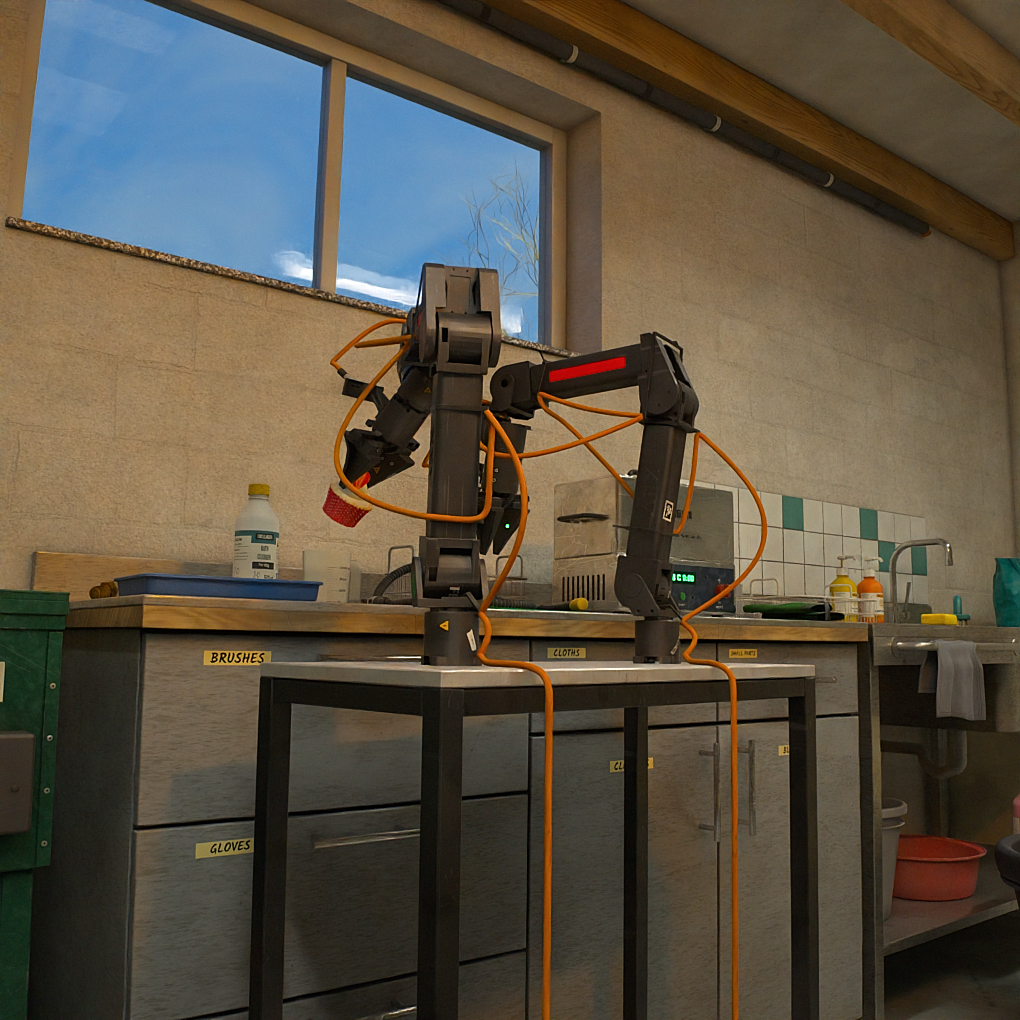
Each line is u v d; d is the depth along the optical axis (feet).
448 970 2.852
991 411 12.570
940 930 7.220
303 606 4.294
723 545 6.963
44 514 5.573
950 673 6.946
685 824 5.684
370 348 7.006
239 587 4.354
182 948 3.894
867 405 10.798
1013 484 12.733
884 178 11.077
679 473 4.577
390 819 4.526
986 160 11.365
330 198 7.470
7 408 5.504
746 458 9.428
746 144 9.722
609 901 5.279
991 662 7.902
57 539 5.604
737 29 9.034
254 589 4.393
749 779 5.877
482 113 8.448
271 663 3.610
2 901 3.639
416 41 7.660
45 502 5.583
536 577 7.722
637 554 4.495
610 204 8.636
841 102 10.231
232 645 4.153
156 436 6.013
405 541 7.028
